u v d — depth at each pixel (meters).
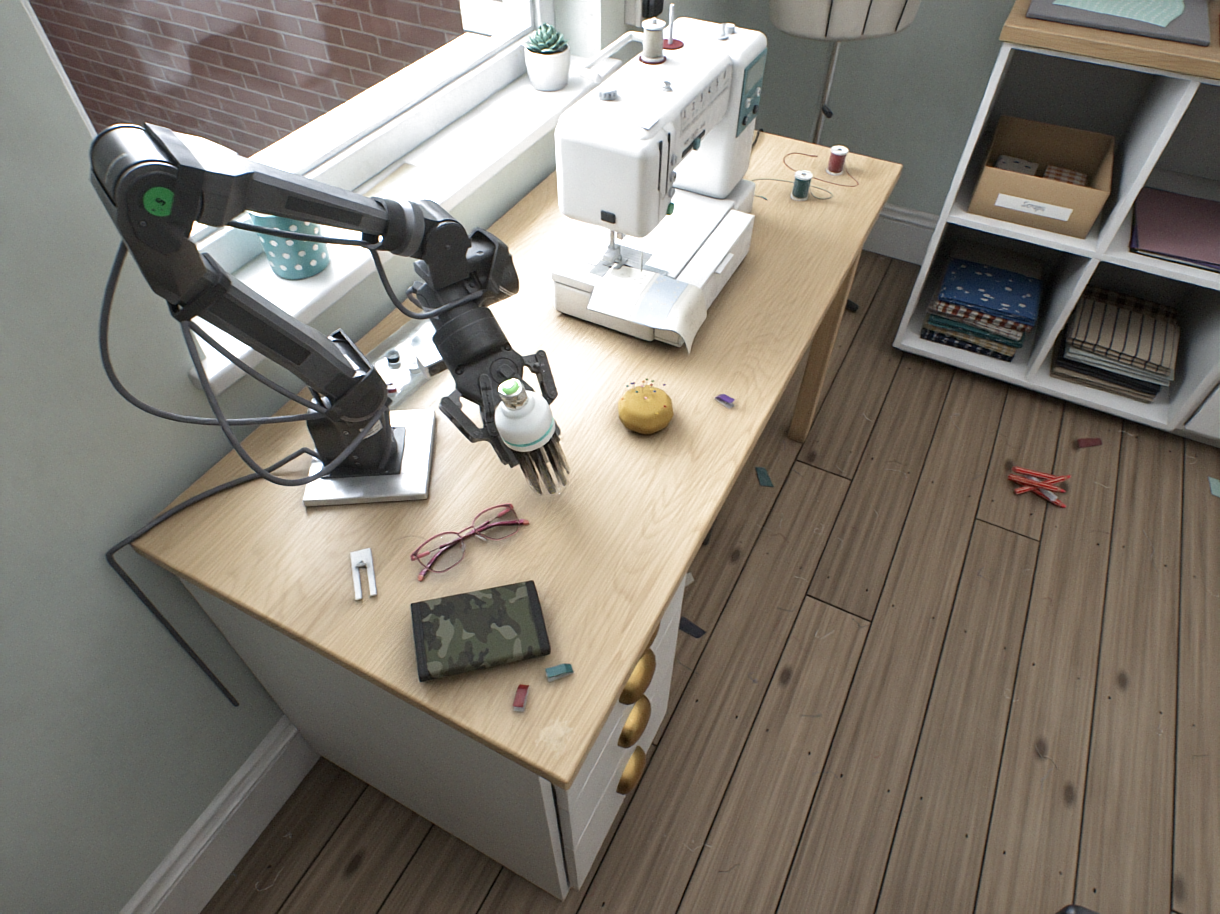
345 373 0.792
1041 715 1.501
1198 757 1.449
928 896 1.289
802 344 1.102
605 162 0.928
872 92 2.250
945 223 1.871
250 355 0.920
